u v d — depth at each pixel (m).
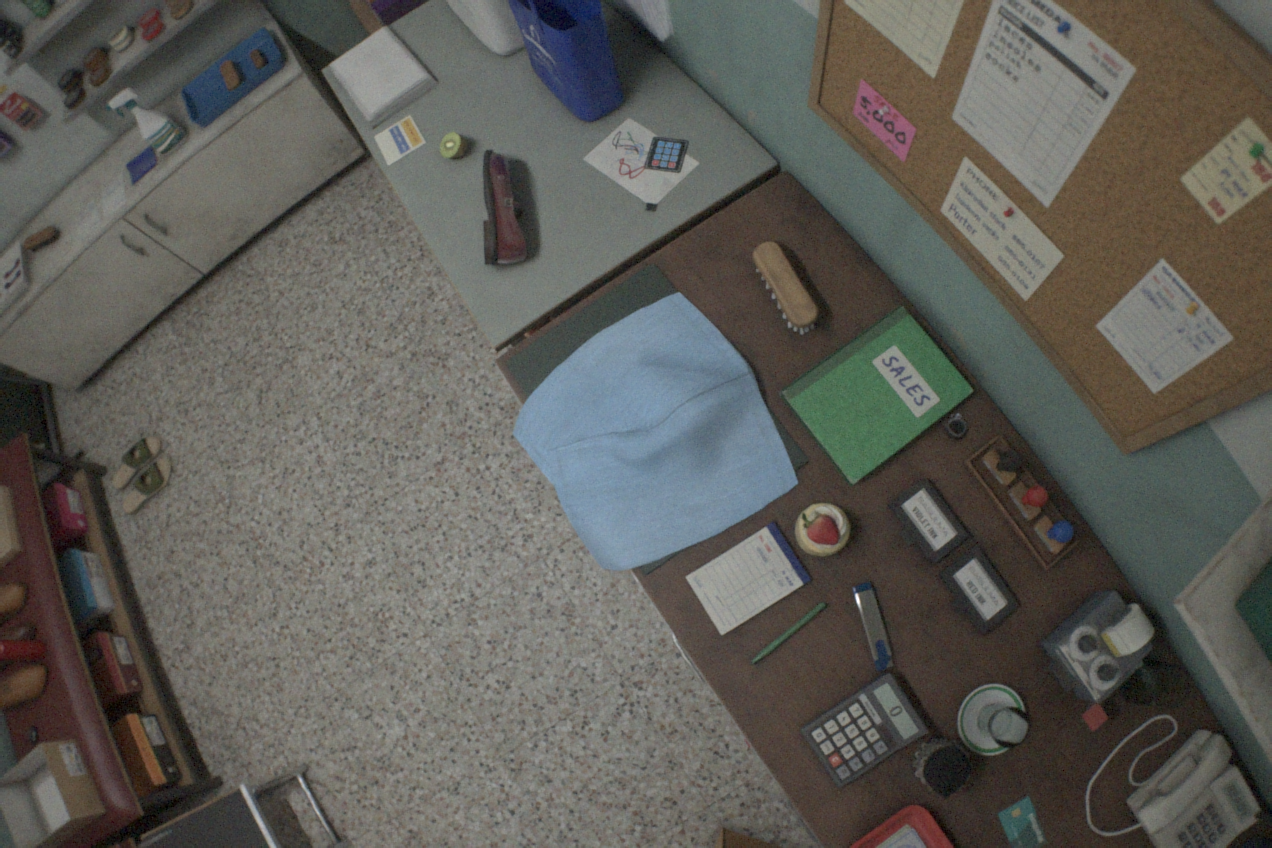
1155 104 0.423
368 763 1.707
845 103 0.829
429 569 1.837
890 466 0.978
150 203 1.790
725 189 1.144
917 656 0.899
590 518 1.022
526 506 1.847
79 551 1.803
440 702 1.731
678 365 1.046
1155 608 0.838
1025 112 0.562
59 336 1.913
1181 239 0.478
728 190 1.142
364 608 1.831
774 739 0.897
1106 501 0.835
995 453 0.936
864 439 0.972
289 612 1.859
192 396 2.120
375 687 1.765
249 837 1.475
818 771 0.875
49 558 1.593
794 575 0.947
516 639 1.752
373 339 2.062
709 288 1.096
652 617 1.720
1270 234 0.388
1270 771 0.697
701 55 1.131
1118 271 0.575
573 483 1.034
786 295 1.027
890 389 0.986
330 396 2.031
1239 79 0.341
